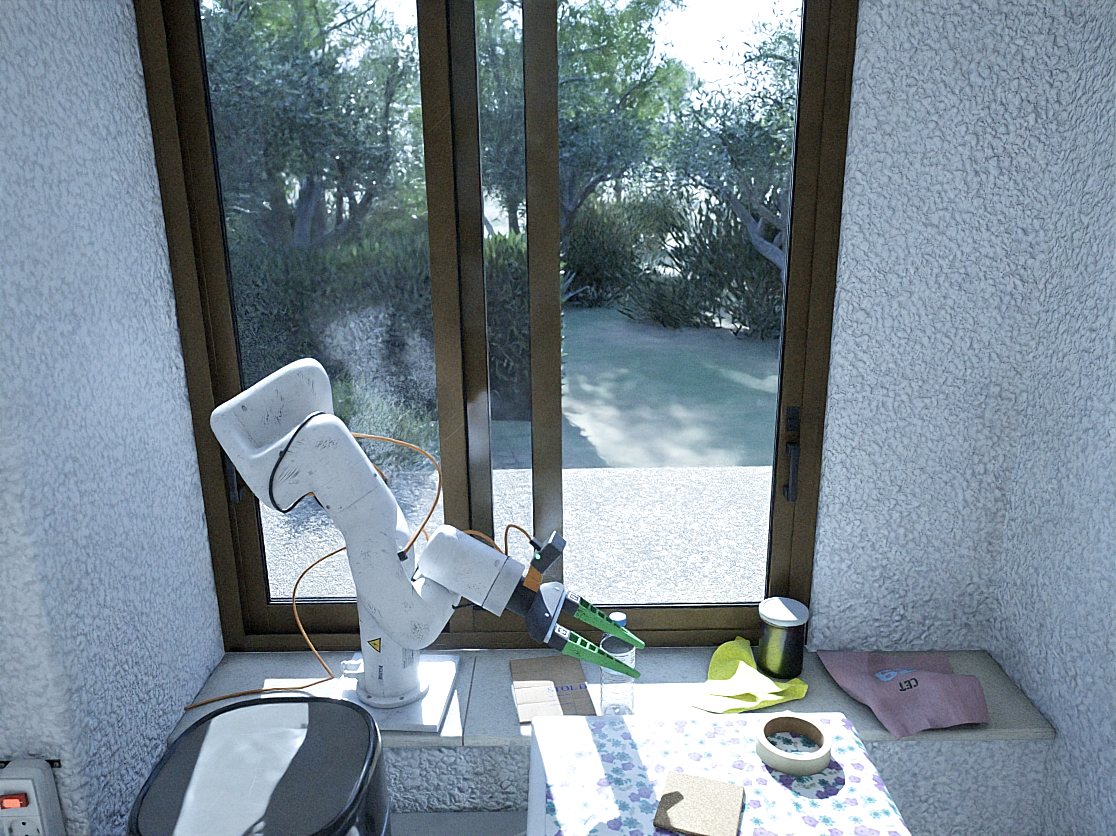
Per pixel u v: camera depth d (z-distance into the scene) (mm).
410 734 1316
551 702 1384
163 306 1327
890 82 1257
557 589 1146
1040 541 1353
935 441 1416
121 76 1207
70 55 1080
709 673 1457
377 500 1099
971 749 1348
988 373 1383
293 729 1054
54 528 1035
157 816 914
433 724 1317
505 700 1397
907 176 1295
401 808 1378
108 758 1151
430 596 1088
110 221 1173
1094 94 1204
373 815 976
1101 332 1195
